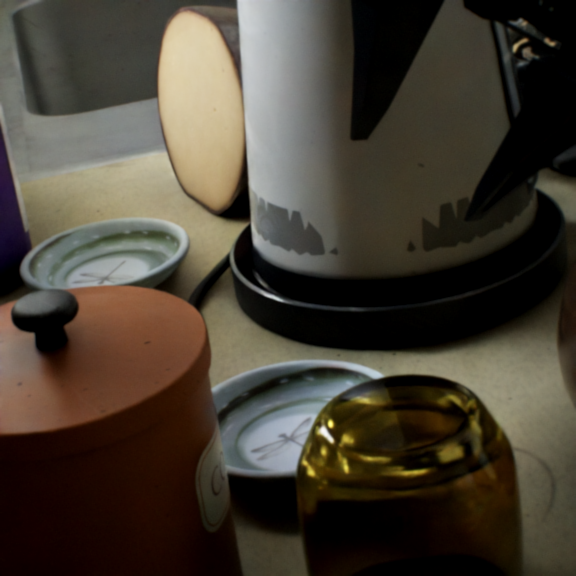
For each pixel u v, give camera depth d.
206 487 0.514
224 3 1.579
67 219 0.947
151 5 1.566
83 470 0.479
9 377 0.500
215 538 0.524
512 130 0.542
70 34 1.561
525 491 0.596
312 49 0.692
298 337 0.744
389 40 0.584
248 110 0.748
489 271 0.730
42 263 0.846
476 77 0.705
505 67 0.721
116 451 0.480
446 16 0.688
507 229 0.735
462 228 0.719
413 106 0.694
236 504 0.621
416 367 0.704
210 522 0.518
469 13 0.696
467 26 0.697
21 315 0.502
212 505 0.519
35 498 0.483
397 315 0.716
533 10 0.540
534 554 0.556
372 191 0.707
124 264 0.847
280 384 0.677
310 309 0.730
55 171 1.034
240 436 0.654
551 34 0.536
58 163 1.053
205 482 0.513
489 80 0.712
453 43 0.693
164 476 0.494
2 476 0.481
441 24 0.688
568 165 0.804
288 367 0.677
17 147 1.100
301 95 0.705
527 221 0.749
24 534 0.491
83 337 0.516
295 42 0.696
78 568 0.494
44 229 0.938
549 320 0.725
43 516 0.485
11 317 0.507
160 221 0.858
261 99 0.728
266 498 0.622
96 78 1.581
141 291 0.553
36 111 1.461
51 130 1.124
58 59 1.566
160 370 0.493
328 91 0.696
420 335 0.720
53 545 0.490
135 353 0.504
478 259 0.727
